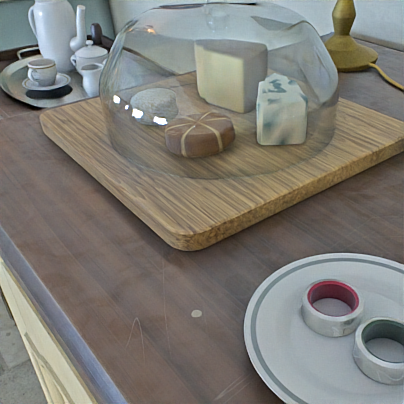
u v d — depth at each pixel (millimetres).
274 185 488
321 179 507
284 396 304
